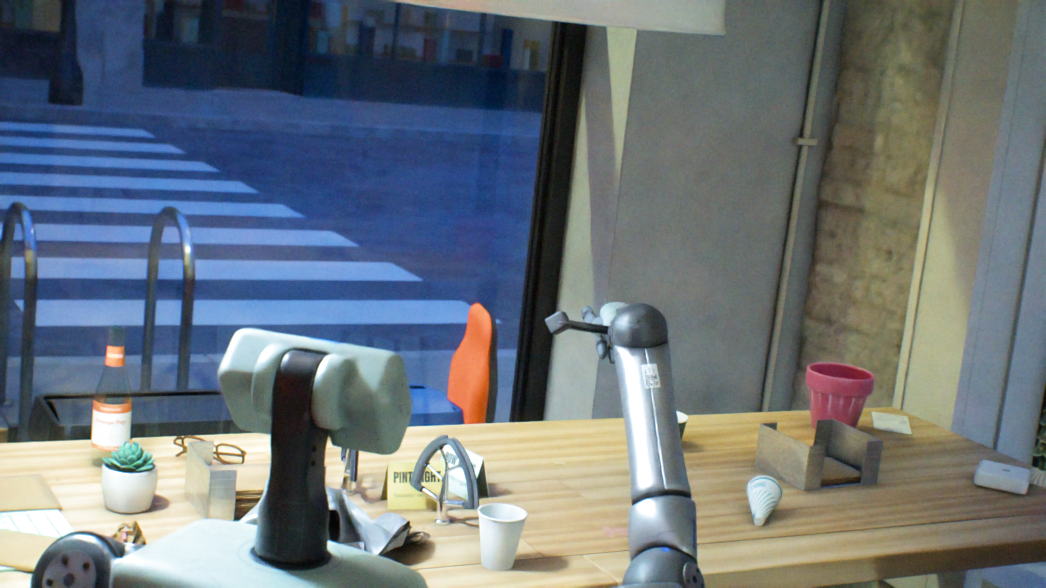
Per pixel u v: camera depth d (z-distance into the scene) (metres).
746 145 3.782
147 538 2.271
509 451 2.888
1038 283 3.498
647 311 1.920
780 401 4.003
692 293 3.800
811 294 3.950
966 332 3.443
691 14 2.055
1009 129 3.374
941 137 3.507
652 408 1.861
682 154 3.701
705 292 3.818
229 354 1.524
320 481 1.535
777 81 3.785
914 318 3.583
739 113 3.753
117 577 1.478
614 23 1.974
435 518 2.467
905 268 3.637
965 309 3.445
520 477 2.743
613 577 2.324
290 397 1.478
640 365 1.887
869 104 3.761
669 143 3.677
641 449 1.842
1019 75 3.355
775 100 3.794
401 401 1.524
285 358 1.492
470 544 2.392
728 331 3.877
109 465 2.387
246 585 1.454
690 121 3.691
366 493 2.570
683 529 1.783
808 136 3.839
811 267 3.955
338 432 1.530
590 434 3.057
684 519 1.792
